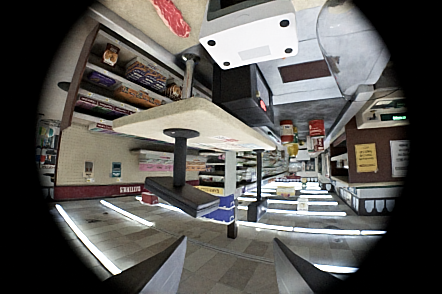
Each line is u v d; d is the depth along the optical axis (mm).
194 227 5948
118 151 1476
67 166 1039
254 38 172
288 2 137
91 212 6062
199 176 4313
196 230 5649
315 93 612
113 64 1199
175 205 306
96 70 1055
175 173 355
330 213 6675
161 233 5105
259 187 717
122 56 1343
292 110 831
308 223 6024
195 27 317
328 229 5132
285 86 578
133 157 1626
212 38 175
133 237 4493
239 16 162
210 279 2856
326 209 7765
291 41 170
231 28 159
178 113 248
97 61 1280
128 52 1297
